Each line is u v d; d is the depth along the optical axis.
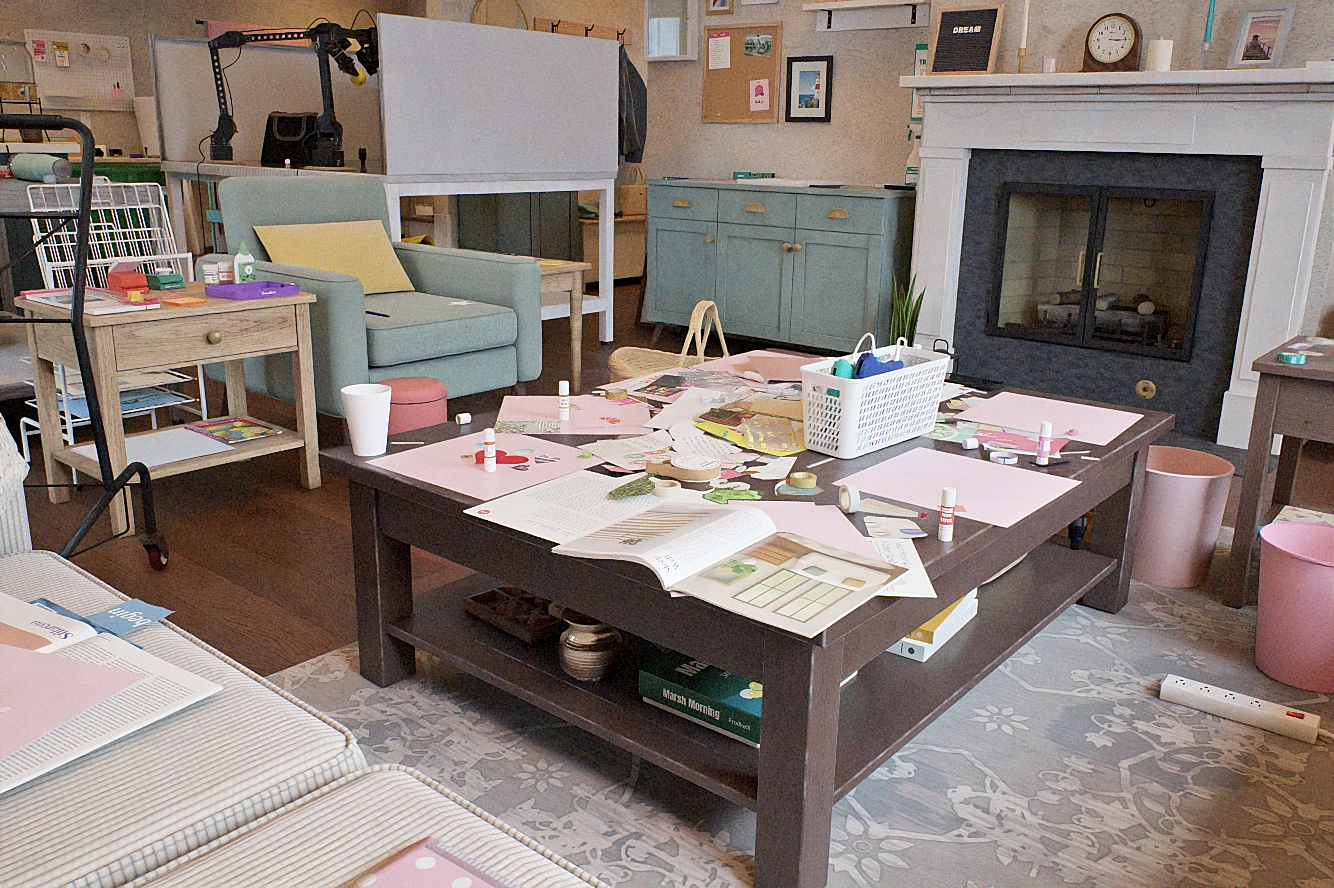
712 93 5.391
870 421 1.945
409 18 4.122
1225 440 3.761
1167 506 2.475
